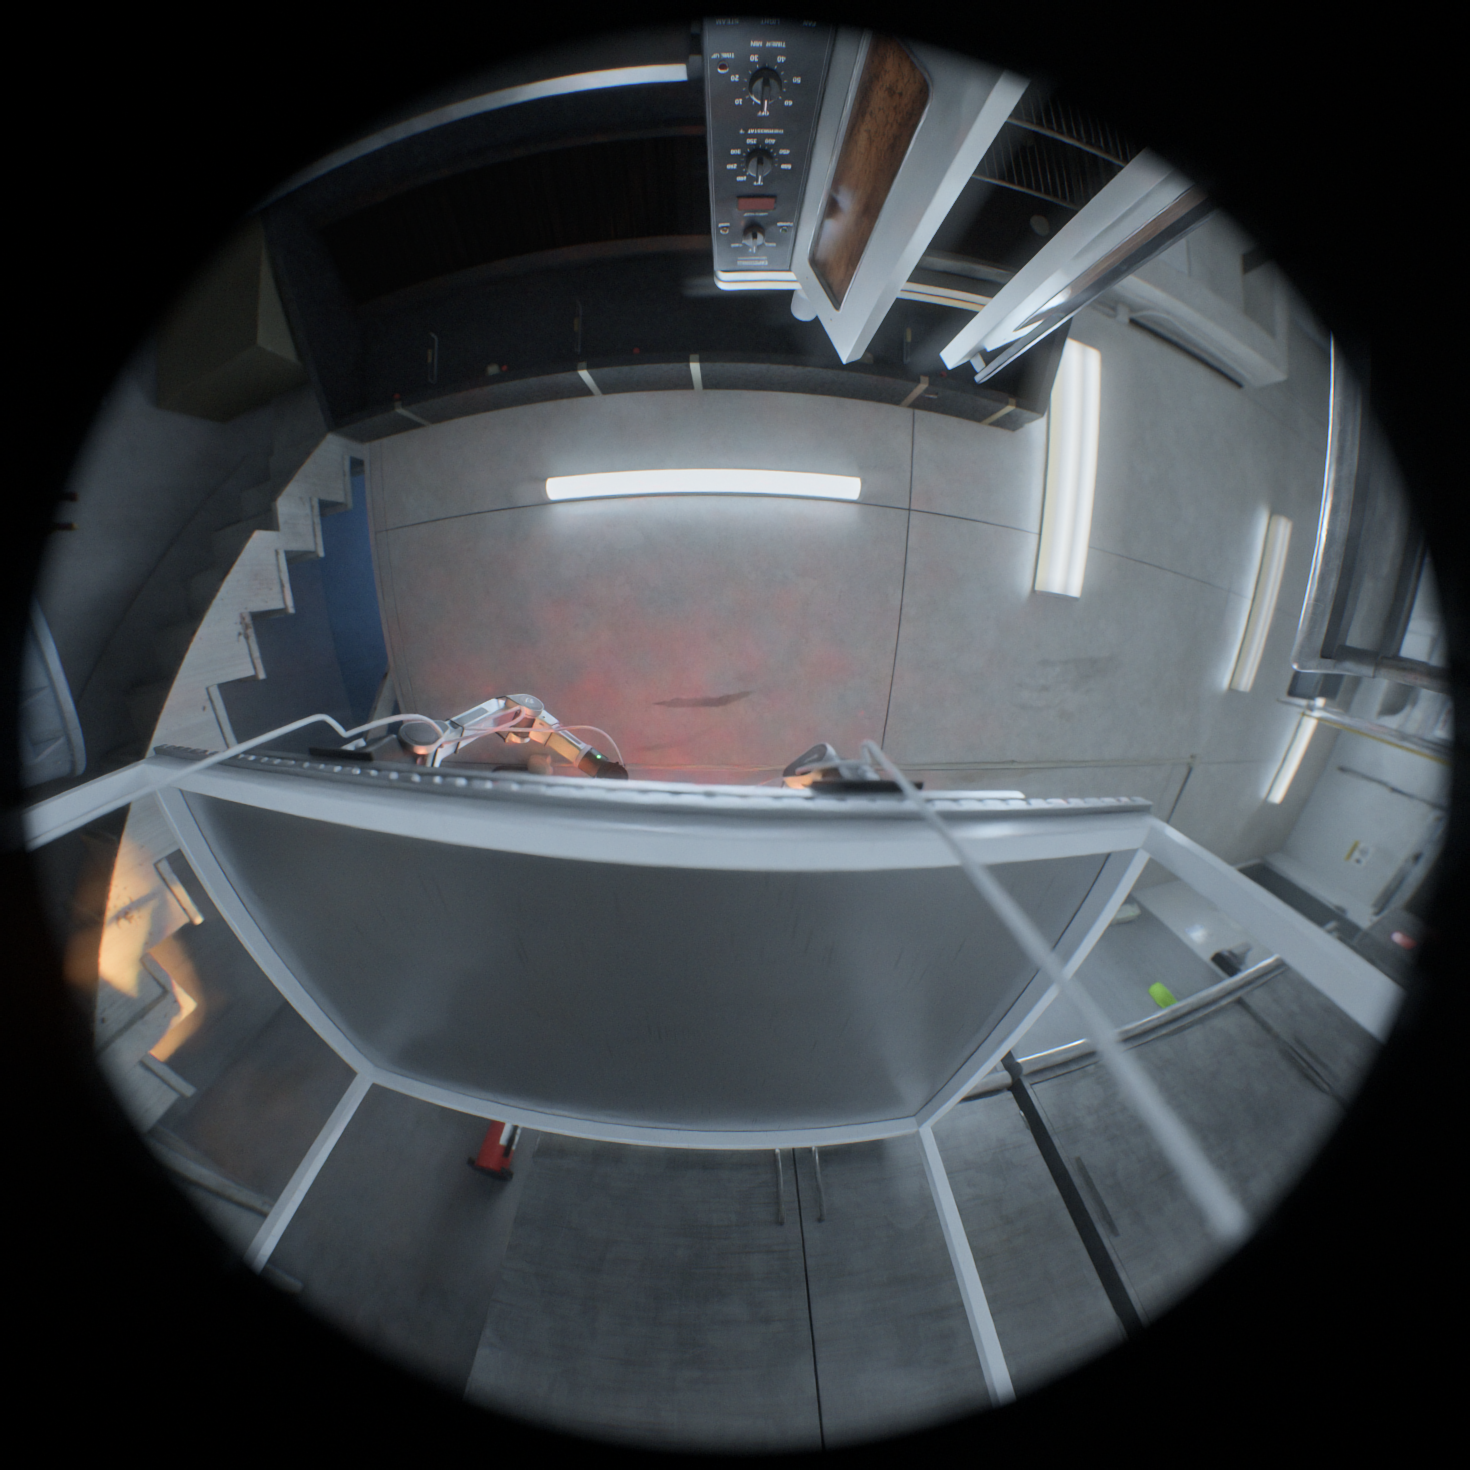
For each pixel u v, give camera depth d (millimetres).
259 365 698
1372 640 340
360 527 1922
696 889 357
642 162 678
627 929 379
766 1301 408
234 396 774
